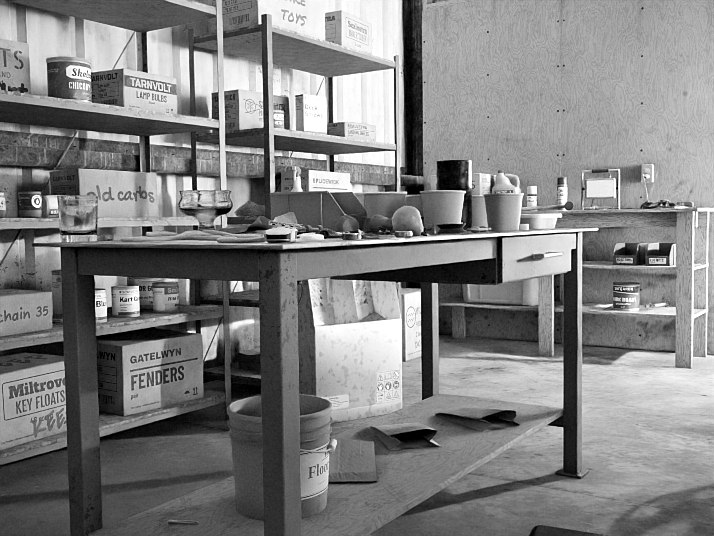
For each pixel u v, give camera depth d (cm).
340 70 477.0
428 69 600.2
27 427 279.4
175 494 260.1
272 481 141.3
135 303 324.9
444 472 209.7
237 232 210.0
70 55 370.3
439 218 202.9
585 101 536.4
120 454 306.0
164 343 330.9
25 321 279.8
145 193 349.2
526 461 290.1
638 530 225.1
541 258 237.7
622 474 274.0
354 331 351.9
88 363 171.7
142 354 321.9
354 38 449.6
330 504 187.3
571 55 539.9
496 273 214.6
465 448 231.3
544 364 480.7
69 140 370.1
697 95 497.7
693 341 499.3
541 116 553.8
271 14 390.9
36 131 356.5
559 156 548.4
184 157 430.3
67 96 293.6
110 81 313.8
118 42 393.0
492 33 570.4
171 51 425.9
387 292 373.5
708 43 492.6
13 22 349.4
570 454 273.4
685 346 461.6
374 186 589.5
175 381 335.8
